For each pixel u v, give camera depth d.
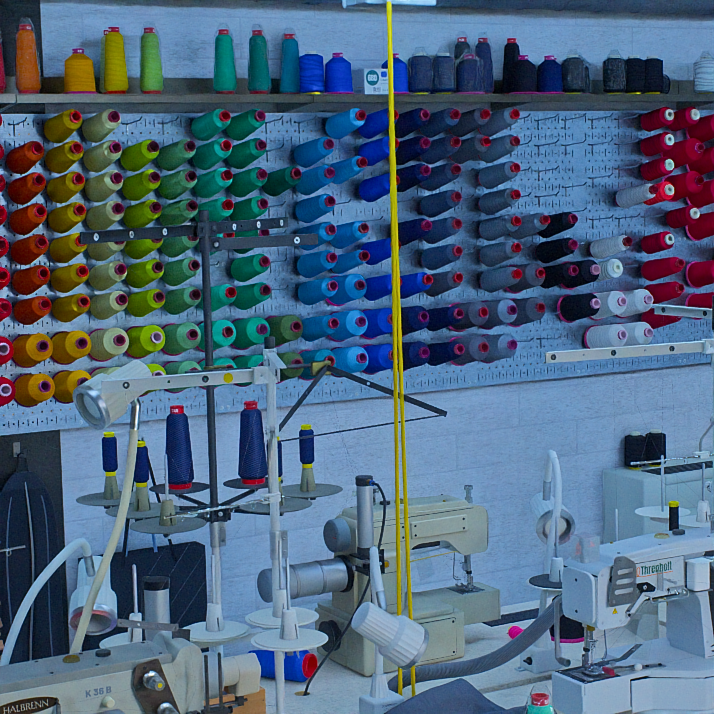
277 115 4.554
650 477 5.107
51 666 2.445
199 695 2.520
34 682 2.390
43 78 4.234
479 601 3.566
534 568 5.153
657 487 5.109
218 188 4.341
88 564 2.901
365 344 4.756
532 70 4.767
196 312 4.486
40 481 4.277
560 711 3.136
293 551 4.721
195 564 4.491
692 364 5.400
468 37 4.864
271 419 2.850
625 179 5.171
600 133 5.107
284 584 3.318
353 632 3.389
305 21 4.596
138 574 4.411
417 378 4.854
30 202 4.229
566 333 5.109
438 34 4.812
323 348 4.689
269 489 2.605
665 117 5.078
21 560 4.259
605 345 5.073
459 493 4.988
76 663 2.456
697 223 5.255
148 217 4.229
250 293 4.414
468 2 4.510
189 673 2.508
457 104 4.864
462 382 4.934
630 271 5.212
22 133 4.203
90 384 2.755
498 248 4.818
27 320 4.170
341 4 4.646
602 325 5.176
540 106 5.012
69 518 4.378
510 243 4.791
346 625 3.413
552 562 3.292
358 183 4.699
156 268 4.276
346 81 4.467
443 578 4.987
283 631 2.687
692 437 5.428
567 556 5.213
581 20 5.060
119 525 2.786
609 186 5.142
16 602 4.261
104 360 4.342
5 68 4.187
